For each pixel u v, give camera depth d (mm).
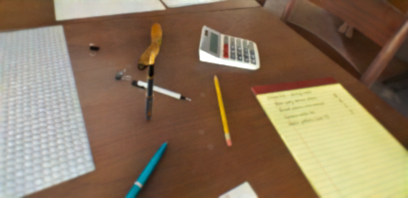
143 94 499
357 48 2331
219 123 467
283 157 426
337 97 561
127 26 692
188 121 461
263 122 483
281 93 547
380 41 645
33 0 736
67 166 364
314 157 426
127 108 466
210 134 445
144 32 680
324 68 658
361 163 428
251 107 511
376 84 1903
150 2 827
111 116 446
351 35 2472
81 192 338
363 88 611
